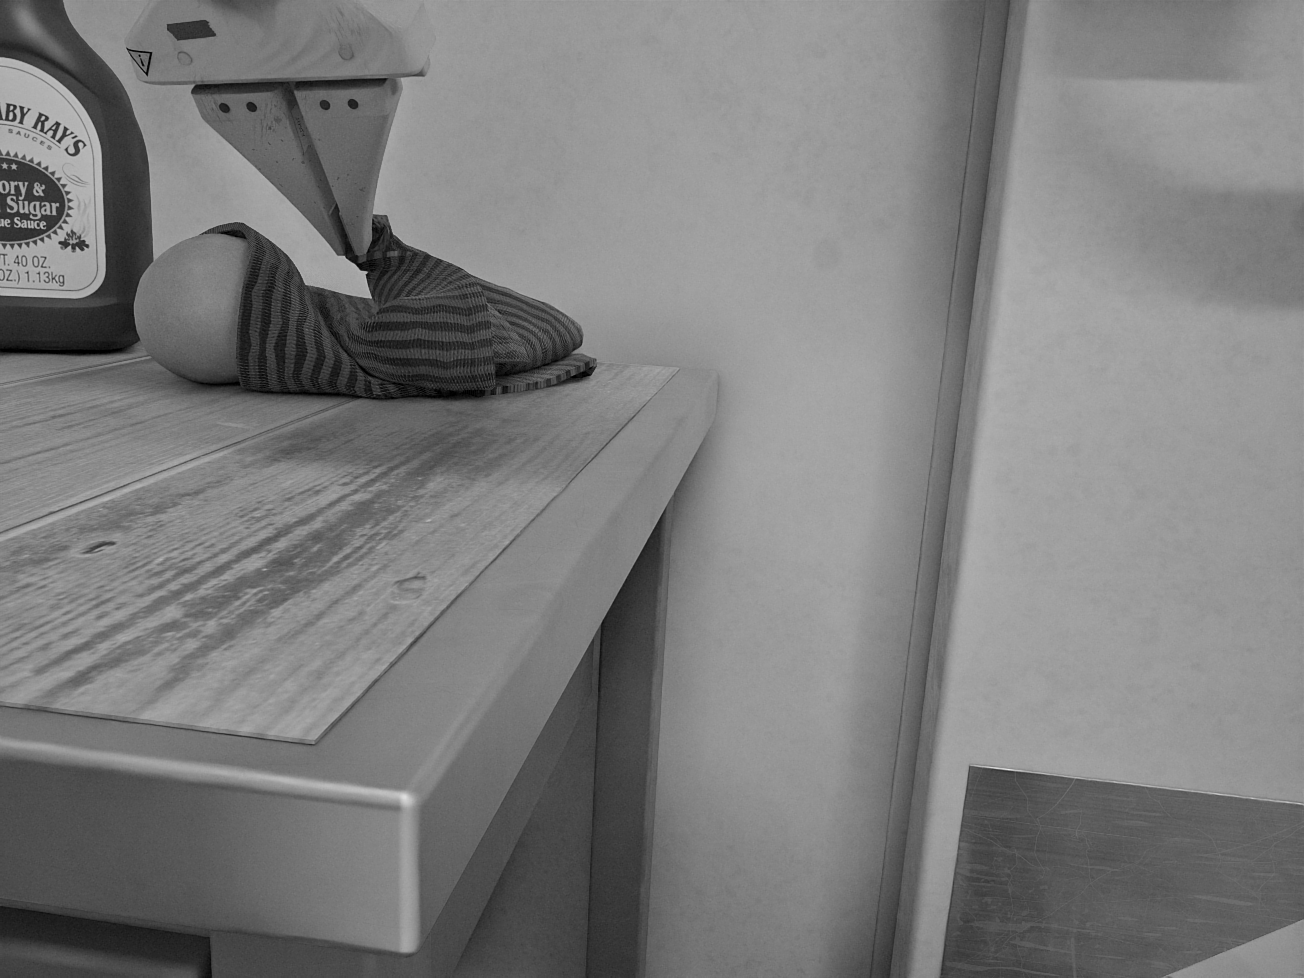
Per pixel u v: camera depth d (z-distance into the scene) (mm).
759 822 734
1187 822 597
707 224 647
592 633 303
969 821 615
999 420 562
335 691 198
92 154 538
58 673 199
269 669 206
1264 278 528
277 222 686
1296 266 525
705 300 658
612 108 640
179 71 445
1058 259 540
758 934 754
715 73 627
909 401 654
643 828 664
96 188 541
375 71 437
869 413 659
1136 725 589
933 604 677
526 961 787
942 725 606
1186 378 544
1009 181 536
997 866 619
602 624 637
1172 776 593
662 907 760
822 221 637
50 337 547
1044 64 520
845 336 651
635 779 657
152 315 463
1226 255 528
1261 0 501
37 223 535
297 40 430
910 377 651
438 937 379
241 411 443
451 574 264
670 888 756
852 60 615
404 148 663
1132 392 549
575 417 470
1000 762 605
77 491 316
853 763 714
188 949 225
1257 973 241
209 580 251
